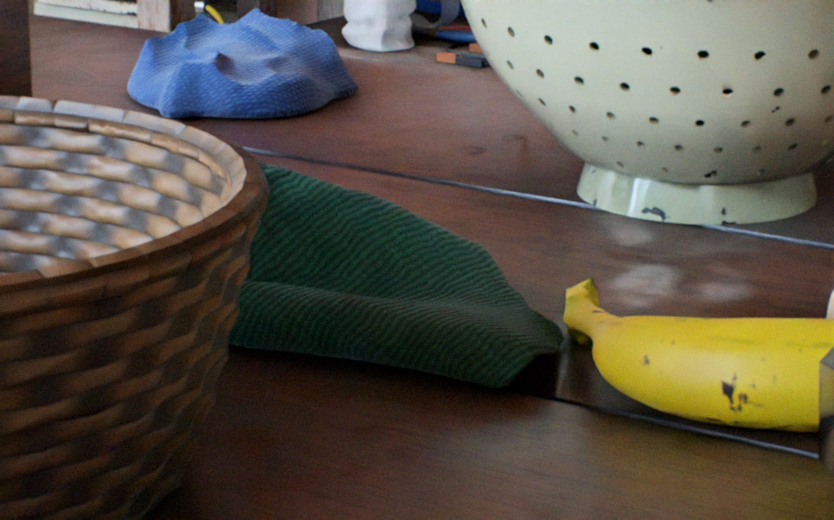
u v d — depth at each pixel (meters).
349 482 0.550
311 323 0.631
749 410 0.578
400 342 0.622
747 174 0.777
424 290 0.682
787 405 0.574
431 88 1.015
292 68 0.972
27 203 0.618
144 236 0.598
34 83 1.017
